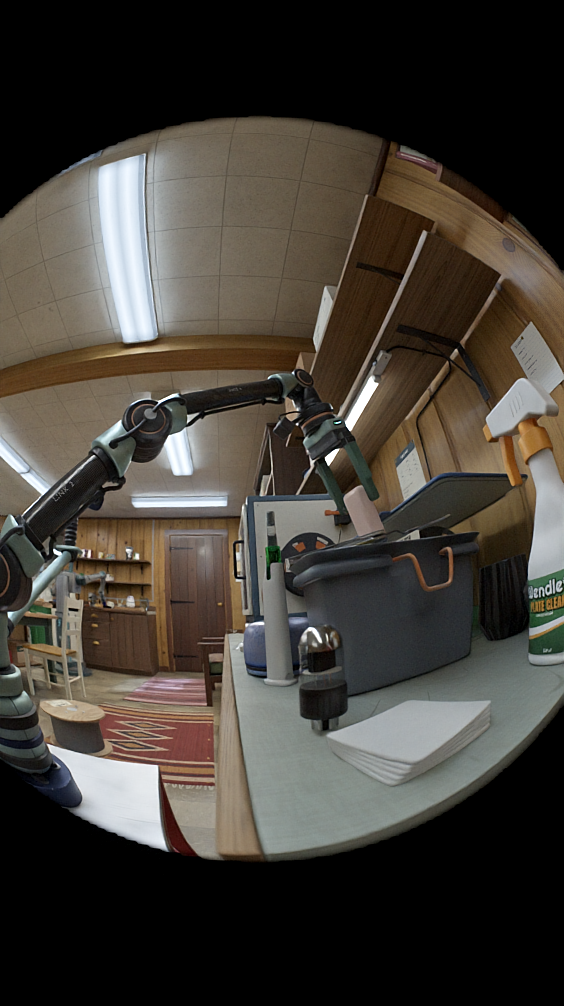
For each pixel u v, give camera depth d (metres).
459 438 0.704
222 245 1.090
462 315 0.524
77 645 2.079
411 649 0.243
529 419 0.165
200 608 4.153
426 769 0.067
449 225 0.459
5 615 0.220
